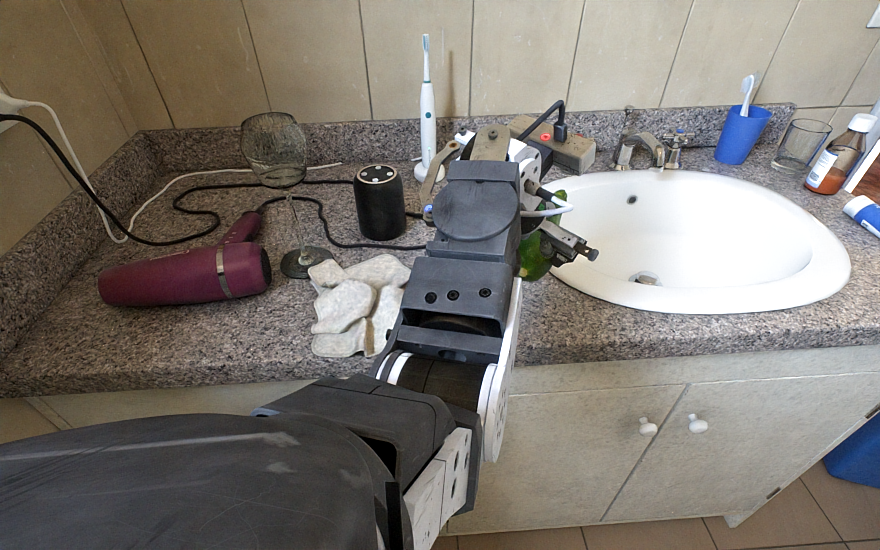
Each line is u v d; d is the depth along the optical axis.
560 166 0.427
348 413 0.149
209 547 0.052
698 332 0.569
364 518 0.069
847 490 1.225
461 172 0.332
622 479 0.904
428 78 0.766
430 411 0.161
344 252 0.710
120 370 0.542
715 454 0.851
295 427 0.097
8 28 0.610
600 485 0.918
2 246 0.583
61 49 0.702
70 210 0.676
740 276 0.818
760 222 0.795
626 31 0.821
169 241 0.729
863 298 0.609
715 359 0.637
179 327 0.593
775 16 0.819
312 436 0.091
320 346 0.559
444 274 0.299
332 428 0.127
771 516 1.179
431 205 0.343
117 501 0.058
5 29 0.605
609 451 0.814
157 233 0.760
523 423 0.726
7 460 0.080
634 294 0.608
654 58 0.856
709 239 0.877
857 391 0.723
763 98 0.924
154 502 0.057
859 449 1.149
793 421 0.779
